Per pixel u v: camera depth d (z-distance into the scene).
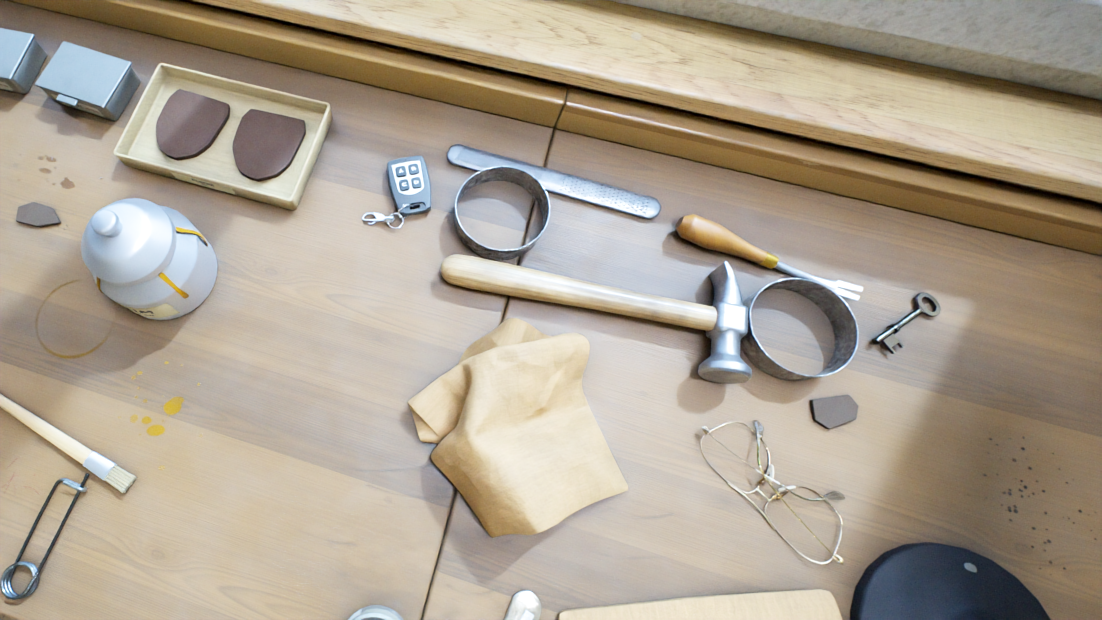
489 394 0.423
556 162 0.541
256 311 0.510
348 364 0.492
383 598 0.437
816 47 0.481
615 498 0.450
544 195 0.508
